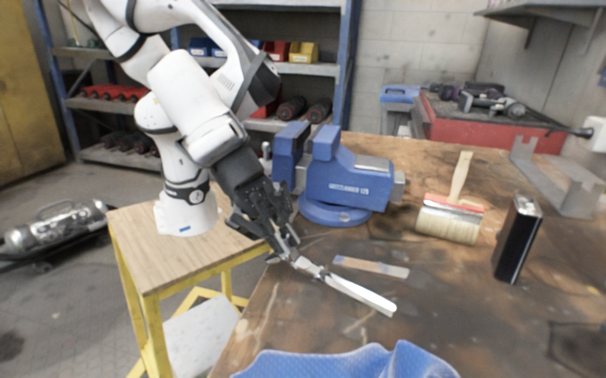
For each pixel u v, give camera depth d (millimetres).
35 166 2611
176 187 795
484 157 1021
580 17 1024
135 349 1294
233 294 1583
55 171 2797
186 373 958
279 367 354
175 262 745
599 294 482
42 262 1630
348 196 624
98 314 1442
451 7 2177
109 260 1774
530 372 364
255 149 3039
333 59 2187
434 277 501
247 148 473
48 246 1606
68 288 1576
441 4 2186
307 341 388
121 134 3037
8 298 1505
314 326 408
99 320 1414
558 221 674
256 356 368
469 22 2182
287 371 350
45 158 2682
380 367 328
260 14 2542
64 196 2403
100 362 1239
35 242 1589
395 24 2309
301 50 2238
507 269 483
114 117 3359
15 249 1544
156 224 884
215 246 805
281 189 515
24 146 2507
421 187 799
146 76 722
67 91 2908
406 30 2305
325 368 355
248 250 813
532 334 411
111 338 1335
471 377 355
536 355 384
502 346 393
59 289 1568
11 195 2386
